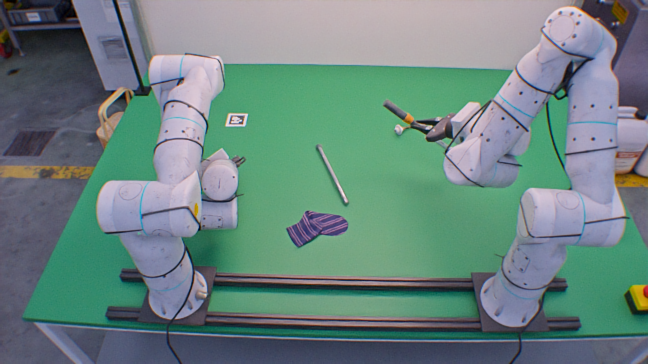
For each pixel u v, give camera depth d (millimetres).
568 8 907
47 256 2224
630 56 2484
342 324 1197
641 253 1376
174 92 1083
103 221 938
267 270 1348
